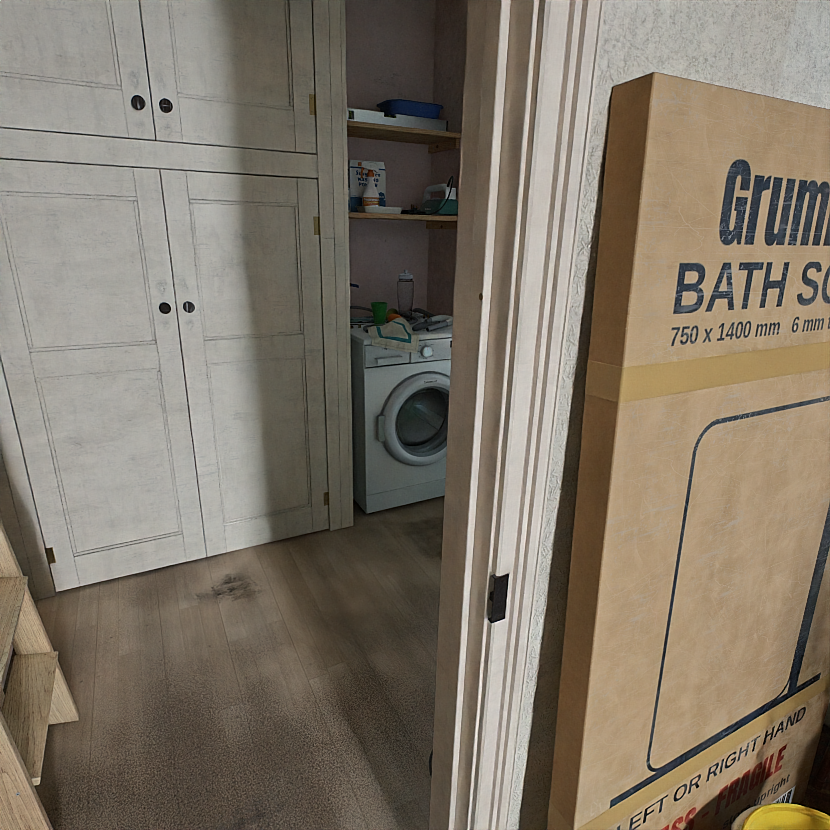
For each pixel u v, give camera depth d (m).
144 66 1.653
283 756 1.425
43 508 1.900
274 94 1.845
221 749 1.440
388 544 2.385
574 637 0.819
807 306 0.818
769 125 0.680
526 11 0.567
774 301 0.777
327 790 1.343
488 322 0.699
